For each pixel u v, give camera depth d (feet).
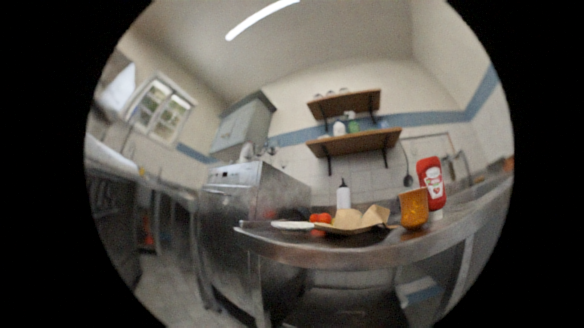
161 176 3.200
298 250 0.591
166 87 3.250
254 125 3.699
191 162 5.069
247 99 4.081
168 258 1.426
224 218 1.236
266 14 2.247
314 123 3.669
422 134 2.056
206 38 2.739
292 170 3.335
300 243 0.659
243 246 0.737
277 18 2.717
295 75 5.514
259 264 0.756
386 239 0.499
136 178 0.927
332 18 2.603
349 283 1.535
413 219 0.483
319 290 1.346
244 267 0.865
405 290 0.741
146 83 1.795
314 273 1.808
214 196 1.481
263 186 1.389
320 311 0.727
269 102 4.319
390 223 0.938
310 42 3.986
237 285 0.858
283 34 3.573
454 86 1.197
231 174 1.626
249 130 3.471
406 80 2.740
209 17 1.665
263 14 2.183
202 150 5.859
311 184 2.958
